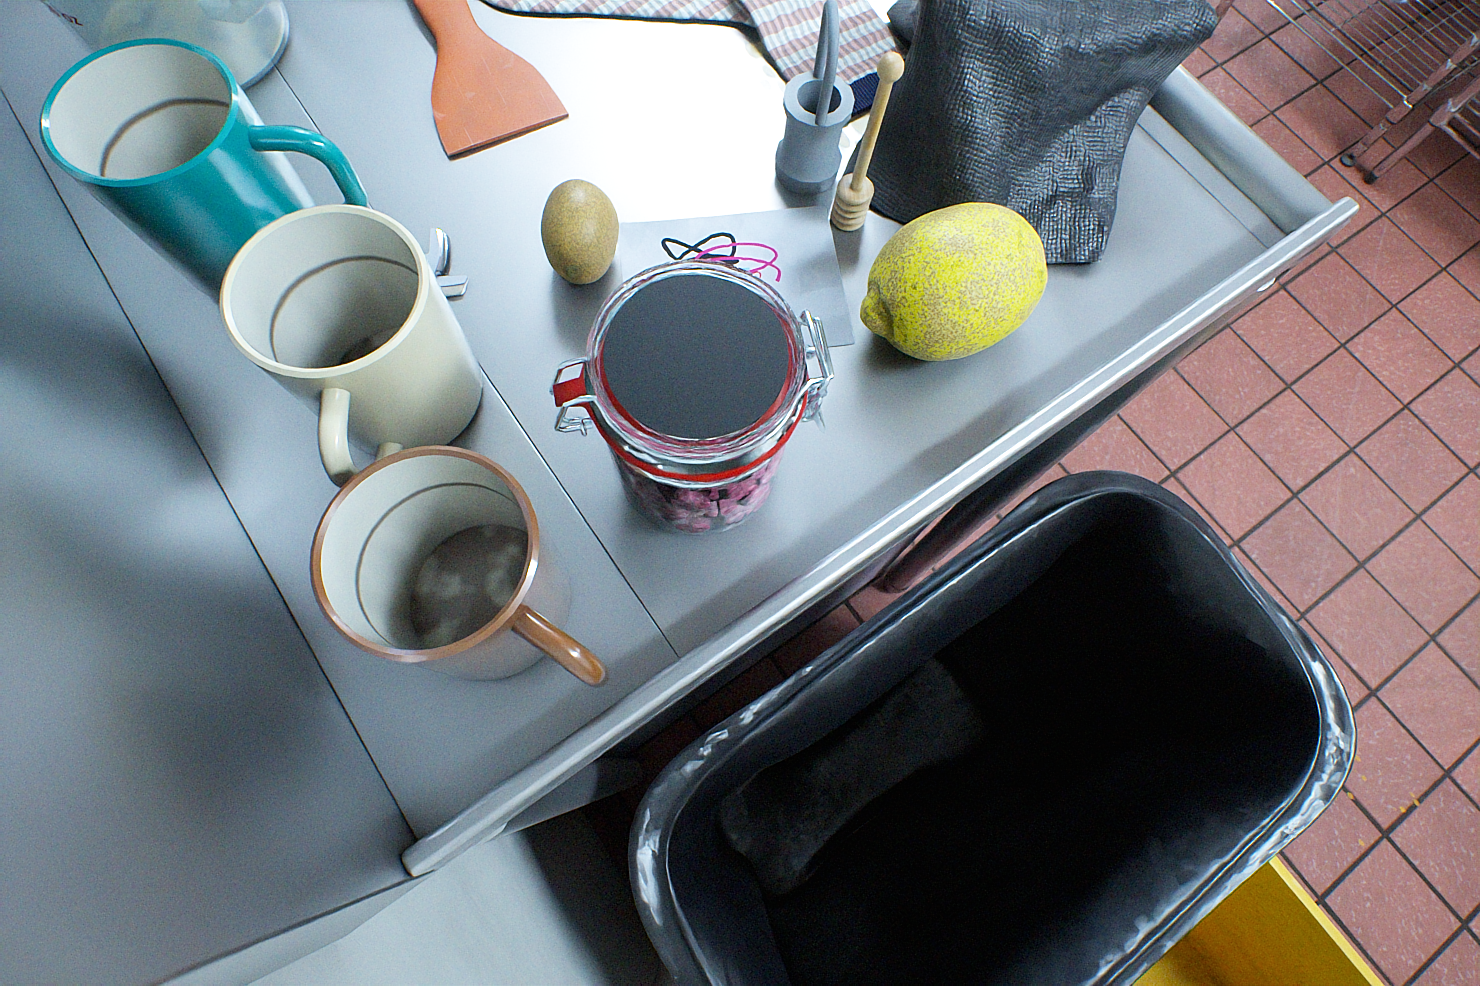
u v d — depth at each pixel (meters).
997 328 0.382
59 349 0.314
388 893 0.298
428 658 0.273
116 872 0.175
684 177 0.458
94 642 0.218
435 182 0.449
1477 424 1.474
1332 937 0.821
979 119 0.412
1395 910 1.201
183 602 0.280
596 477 0.398
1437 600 1.361
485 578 0.372
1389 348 1.517
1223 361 1.491
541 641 0.287
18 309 0.302
